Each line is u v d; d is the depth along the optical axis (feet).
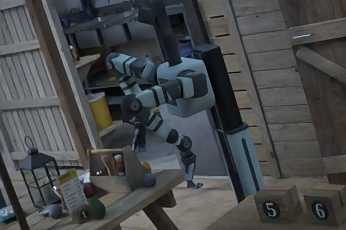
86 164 15.366
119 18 30.238
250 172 12.402
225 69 12.108
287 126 16.878
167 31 11.922
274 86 16.705
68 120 15.205
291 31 14.872
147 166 12.425
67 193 11.374
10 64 23.217
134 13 28.992
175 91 11.281
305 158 16.900
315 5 14.510
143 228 17.393
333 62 14.722
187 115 11.916
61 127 22.697
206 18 17.433
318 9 14.510
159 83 12.345
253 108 17.274
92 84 31.528
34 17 14.691
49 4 20.822
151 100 11.157
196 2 17.396
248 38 16.667
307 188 16.643
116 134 25.653
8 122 24.527
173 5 26.898
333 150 15.408
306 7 14.614
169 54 11.994
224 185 18.337
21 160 24.839
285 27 15.919
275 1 15.839
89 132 21.658
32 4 14.587
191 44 27.572
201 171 19.369
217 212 16.937
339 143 15.288
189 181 11.592
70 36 30.640
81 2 31.634
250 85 17.079
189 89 11.332
